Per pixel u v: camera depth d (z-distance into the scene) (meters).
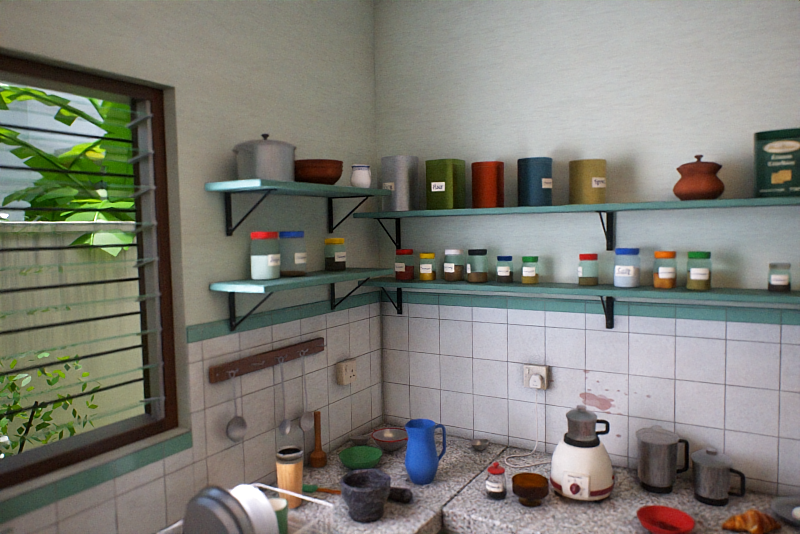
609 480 1.862
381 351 2.635
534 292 2.047
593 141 2.104
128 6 1.550
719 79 1.890
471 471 2.103
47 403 1.526
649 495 1.891
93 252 3.666
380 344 2.615
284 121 2.071
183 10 1.698
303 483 2.031
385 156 2.558
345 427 2.399
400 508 1.837
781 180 1.659
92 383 3.675
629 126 2.038
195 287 1.751
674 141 1.969
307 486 1.995
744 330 1.892
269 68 2.003
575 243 2.160
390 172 2.333
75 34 1.430
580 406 1.914
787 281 1.743
